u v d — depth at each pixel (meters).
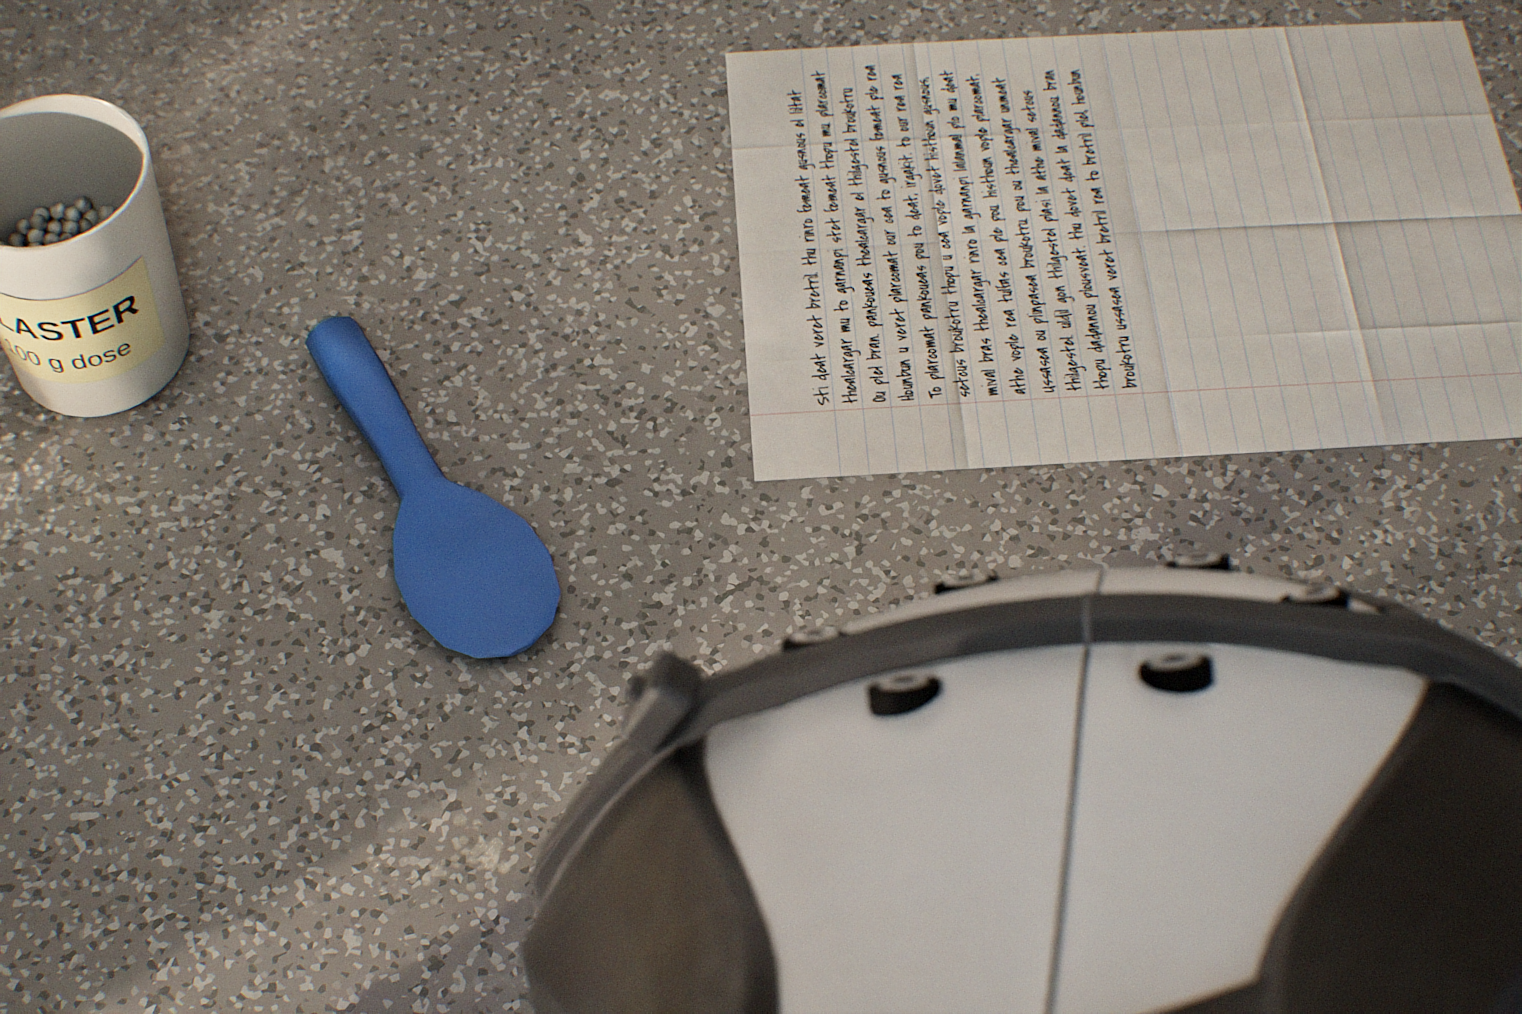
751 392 0.809
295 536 0.783
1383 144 0.863
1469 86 0.878
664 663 0.226
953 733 0.207
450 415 0.808
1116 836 0.191
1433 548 0.770
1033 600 0.218
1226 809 0.193
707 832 0.207
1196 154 0.862
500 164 0.867
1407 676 0.216
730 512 0.784
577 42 0.899
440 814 0.728
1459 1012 0.172
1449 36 0.892
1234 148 0.863
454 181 0.864
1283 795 0.195
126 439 0.806
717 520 0.783
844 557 0.774
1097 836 0.191
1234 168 0.858
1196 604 0.215
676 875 0.203
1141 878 0.186
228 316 0.833
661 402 0.809
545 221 0.852
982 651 0.218
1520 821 0.199
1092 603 0.216
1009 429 0.799
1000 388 0.808
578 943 0.211
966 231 0.845
